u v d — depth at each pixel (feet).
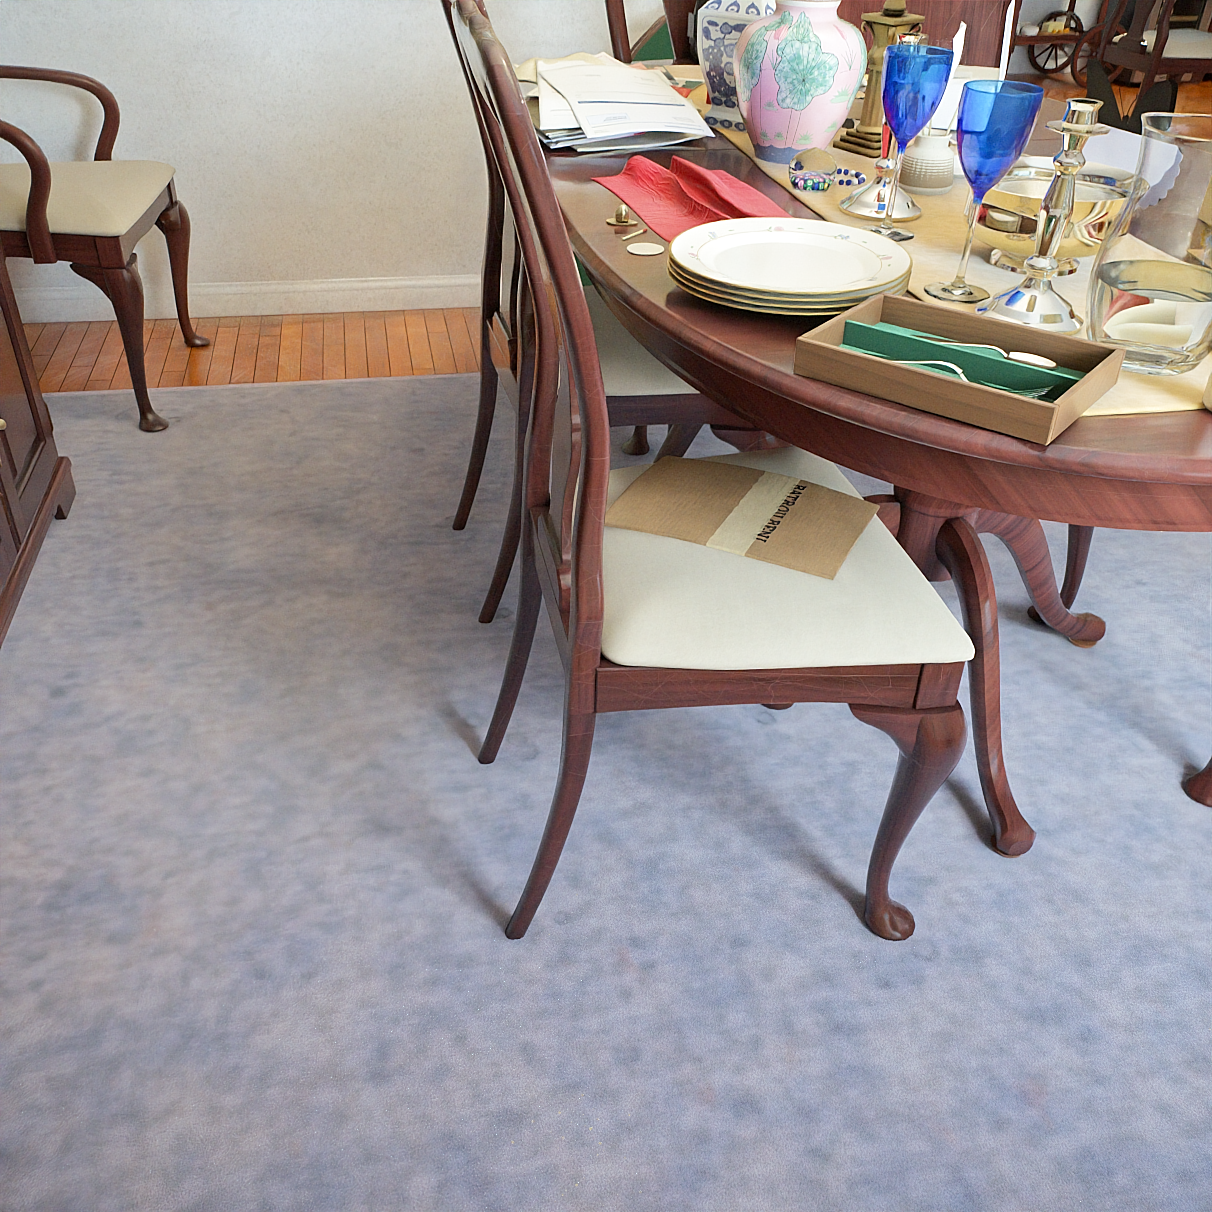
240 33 9.716
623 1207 3.948
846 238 4.466
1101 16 20.888
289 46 9.834
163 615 6.780
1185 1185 4.077
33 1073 4.324
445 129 10.418
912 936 4.935
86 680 6.258
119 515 7.730
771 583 4.268
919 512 5.595
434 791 5.598
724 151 6.154
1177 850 5.400
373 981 4.680
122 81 9.749
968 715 6.181
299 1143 4.112
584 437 3.684
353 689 6.242
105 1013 4.539
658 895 5.086
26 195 8.247
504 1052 4.425
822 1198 3.992
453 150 10.527
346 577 7.165
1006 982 4.754
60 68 9.619
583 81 6.306
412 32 9.949
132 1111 4.204
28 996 4.599
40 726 5.938
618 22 8.319
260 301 10.895
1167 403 3.499
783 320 4.061
